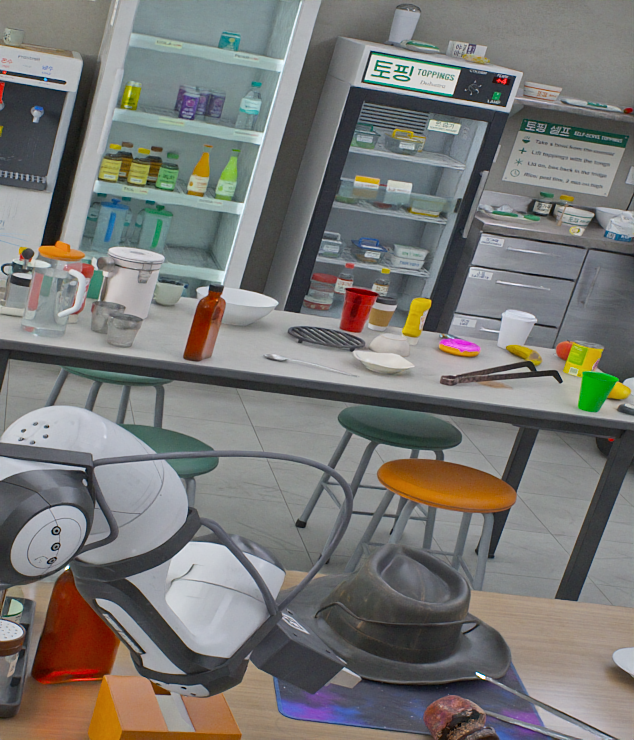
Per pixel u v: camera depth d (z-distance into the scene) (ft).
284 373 11.680
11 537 3.656
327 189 19.086
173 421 17.439
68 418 4.078
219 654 4.752
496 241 19.779
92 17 19.817
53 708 5.934
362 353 12.481
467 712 6.141
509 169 21.369
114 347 11.523
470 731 6.067
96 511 4.138
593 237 20.103
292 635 5.316
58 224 20.517
